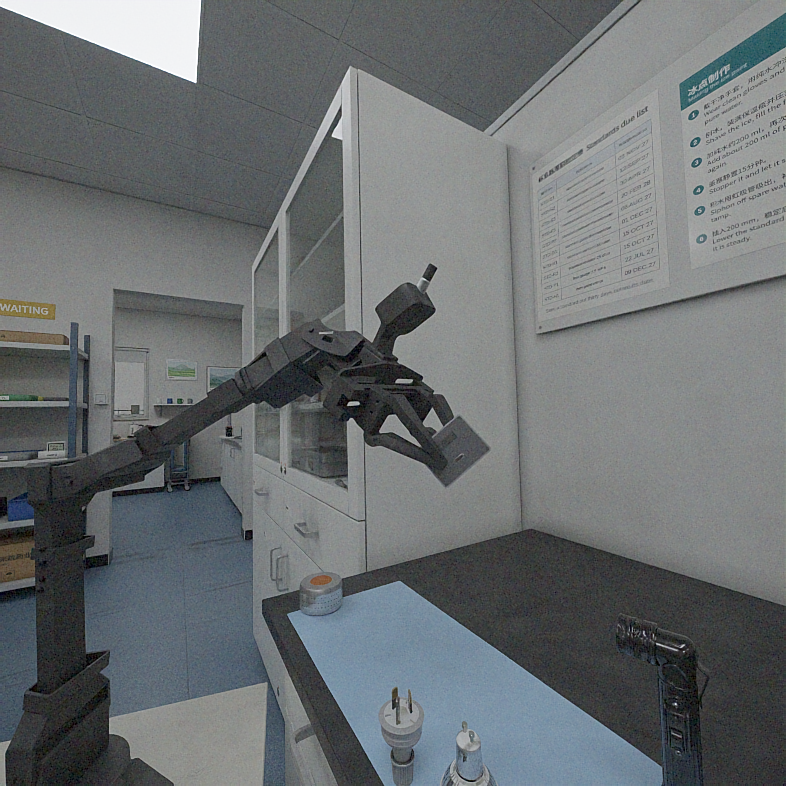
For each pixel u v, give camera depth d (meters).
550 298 0.934
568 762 0.327
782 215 0.577
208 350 6.690
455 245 0.951
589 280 0.846
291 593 0.655
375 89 0.851
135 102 2.171
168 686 1.540
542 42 1.874
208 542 3.341
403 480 0.832
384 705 0.327
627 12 0.791
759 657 0.460
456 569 0.741
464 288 0.959
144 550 3.171
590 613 0.568
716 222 0.647
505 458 1.002
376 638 0.515
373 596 0.636
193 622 2.023
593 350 0.852
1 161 2.632
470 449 0.336
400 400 0.328
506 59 1.959
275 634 0.547
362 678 0.437
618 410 0.803
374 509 0.791
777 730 0.355
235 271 3.470
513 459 1.018
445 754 0.337
